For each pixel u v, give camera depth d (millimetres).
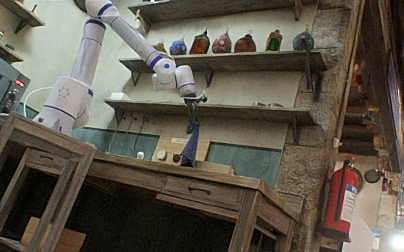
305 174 2029
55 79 3362
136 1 3740
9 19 2971
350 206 1942
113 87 3262
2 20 2924
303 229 1898
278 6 2687
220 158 2355
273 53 2274
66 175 1869
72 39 3485
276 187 2078
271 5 2700
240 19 2857
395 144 5016
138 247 2350
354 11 2440
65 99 1699
